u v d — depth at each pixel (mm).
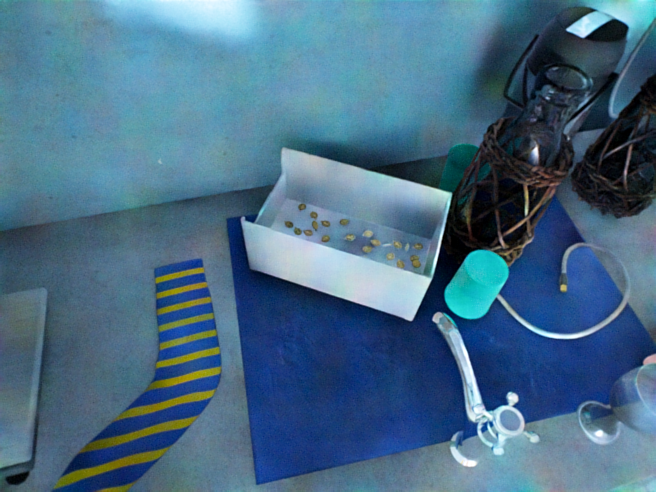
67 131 669
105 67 606
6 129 641
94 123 670
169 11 569
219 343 682
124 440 594
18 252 764
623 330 717
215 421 616
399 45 698
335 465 588
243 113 725
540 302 741
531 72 700
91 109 650
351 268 651
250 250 710
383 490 574
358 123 808
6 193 731
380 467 590
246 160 810
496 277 651
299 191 818
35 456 583
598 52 626
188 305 712
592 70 643
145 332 688
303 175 780
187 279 739
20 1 518
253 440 603
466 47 734
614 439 617
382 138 855
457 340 560
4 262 752
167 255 771
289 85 705
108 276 743
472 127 896
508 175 597
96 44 579
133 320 699
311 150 832
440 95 805
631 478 592
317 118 774
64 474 570
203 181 824
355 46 679
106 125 678
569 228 835
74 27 555
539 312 730
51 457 583
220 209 834
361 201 783
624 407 529
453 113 850
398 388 650
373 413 629
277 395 638
